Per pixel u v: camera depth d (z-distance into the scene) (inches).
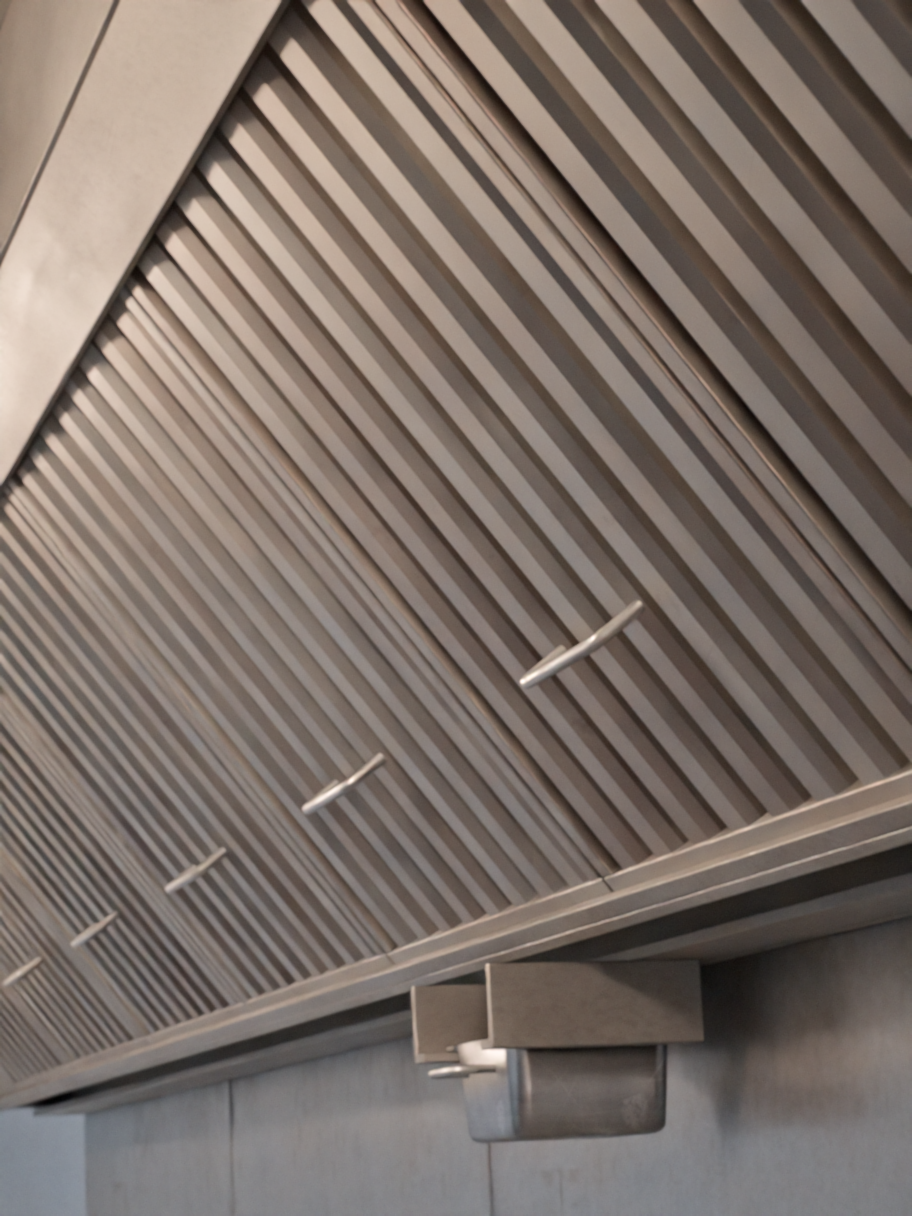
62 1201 213.23
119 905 112.81
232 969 105.10
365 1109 111.59
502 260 54.61
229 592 78.24
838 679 54.82
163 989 116.45
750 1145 75.30
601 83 47.14
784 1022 73.28
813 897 69.66
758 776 59.41
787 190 44.91
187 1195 143.34
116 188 64.87
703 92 44.99
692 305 49.39
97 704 96.26
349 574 70.07
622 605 59.27
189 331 68.98
